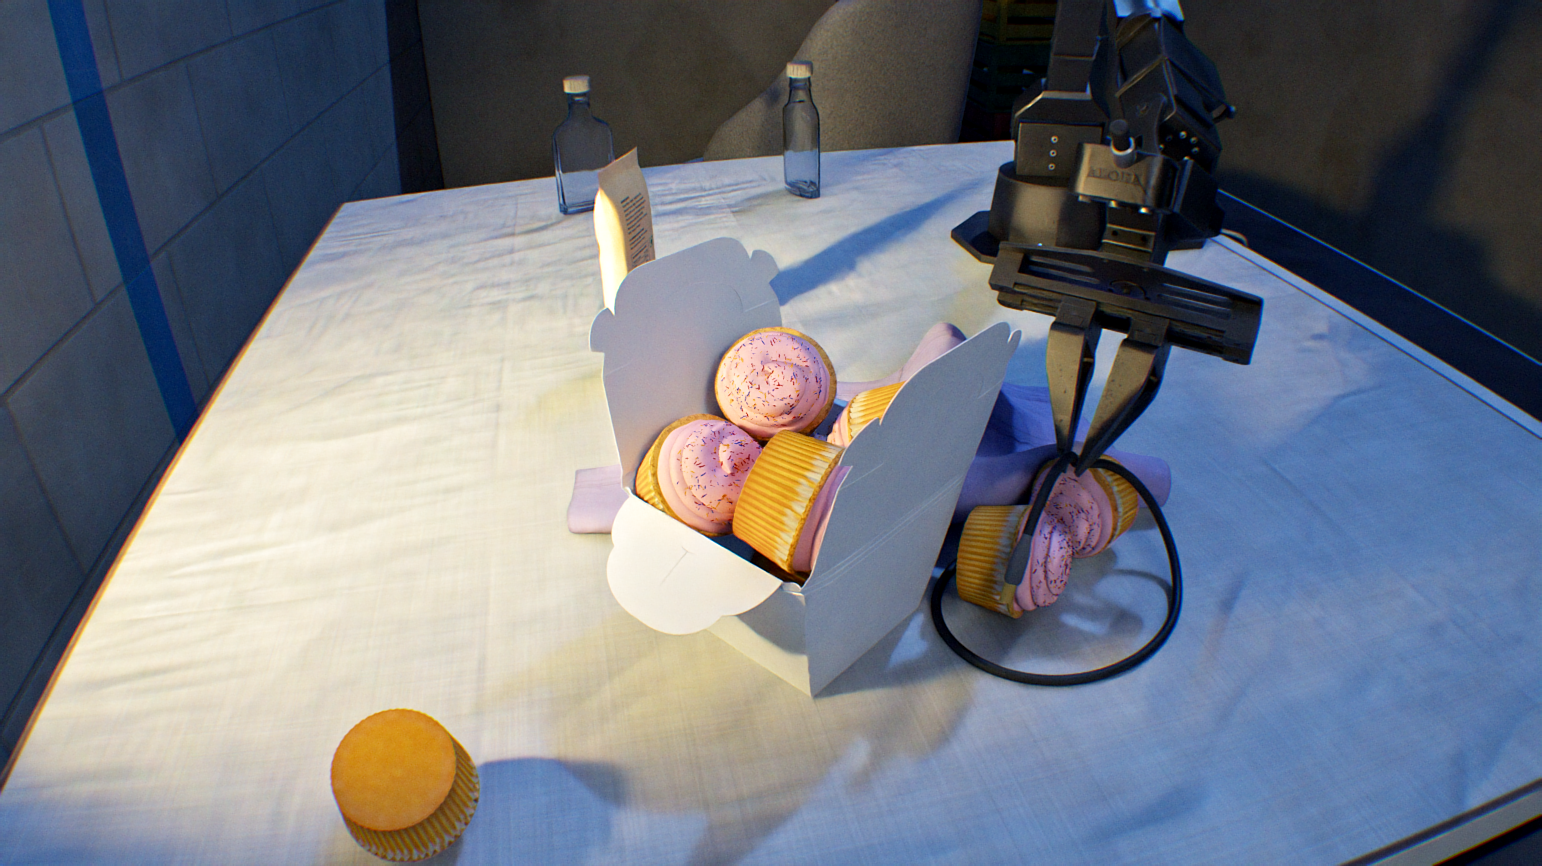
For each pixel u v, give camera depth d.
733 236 1.076
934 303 0.888
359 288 0.986
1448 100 2.556
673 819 0.399
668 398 0.481
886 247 1.029
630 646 0.497
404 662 0.487
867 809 0.400
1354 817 0.371
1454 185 2.597
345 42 1.930
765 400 0.451
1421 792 0.378
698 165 1.369
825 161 1.366
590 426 0.704
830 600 0.415
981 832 0.386
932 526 0.467
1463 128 2.519
